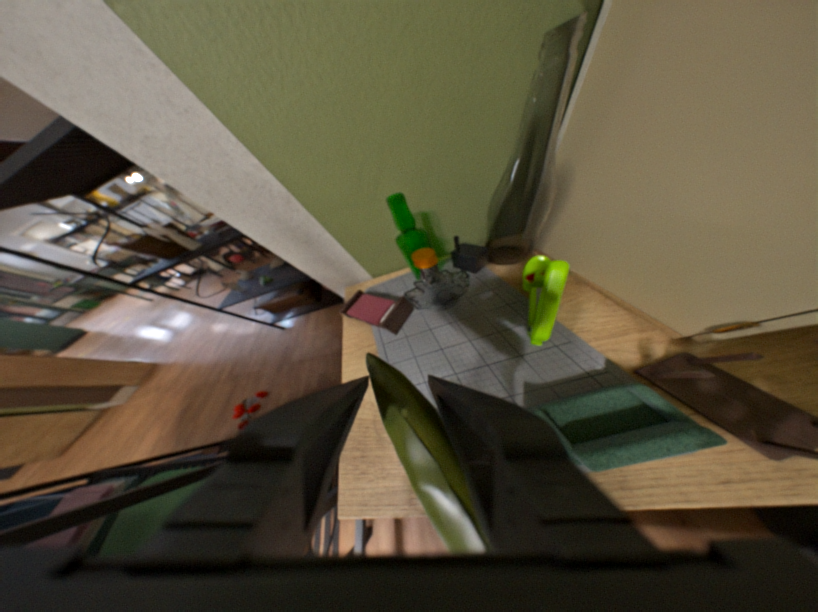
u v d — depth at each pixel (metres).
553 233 0.288
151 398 1.414
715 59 0.110
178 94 0.177
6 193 0.522
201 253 0.704
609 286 0.242
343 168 0.255
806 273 0.115
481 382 0.234
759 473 0.136
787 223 0.113
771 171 0.110
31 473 1.293
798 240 0.113
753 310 0.141
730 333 0.159
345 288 0.490
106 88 0.168
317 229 0.335
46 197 0.664
